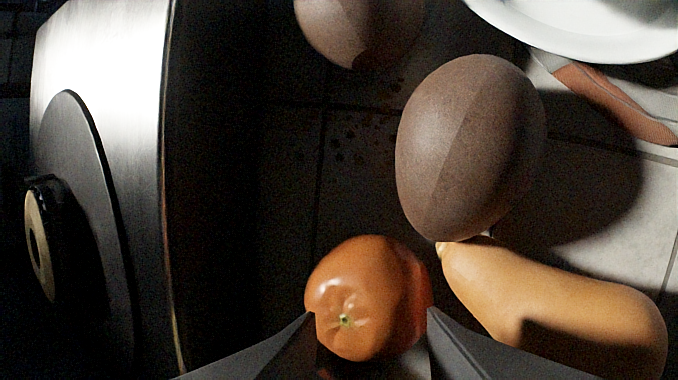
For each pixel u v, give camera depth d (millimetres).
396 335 147
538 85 146
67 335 300
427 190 124
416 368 196
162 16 134
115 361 213
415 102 125
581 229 144
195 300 176
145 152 149
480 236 152
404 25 133
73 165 201
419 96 124
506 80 109
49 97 229
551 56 138
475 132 108
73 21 193
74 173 201
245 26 177
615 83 125
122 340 195
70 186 209
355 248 162
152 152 146
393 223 191
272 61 215
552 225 151
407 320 148
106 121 168
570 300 113
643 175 126
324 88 200
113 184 170
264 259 240
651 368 82
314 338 114
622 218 133
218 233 187
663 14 99
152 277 161
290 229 225
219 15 160
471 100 109
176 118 151
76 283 237
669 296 121
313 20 135
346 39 134
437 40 166
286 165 220
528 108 108
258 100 200
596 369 92
